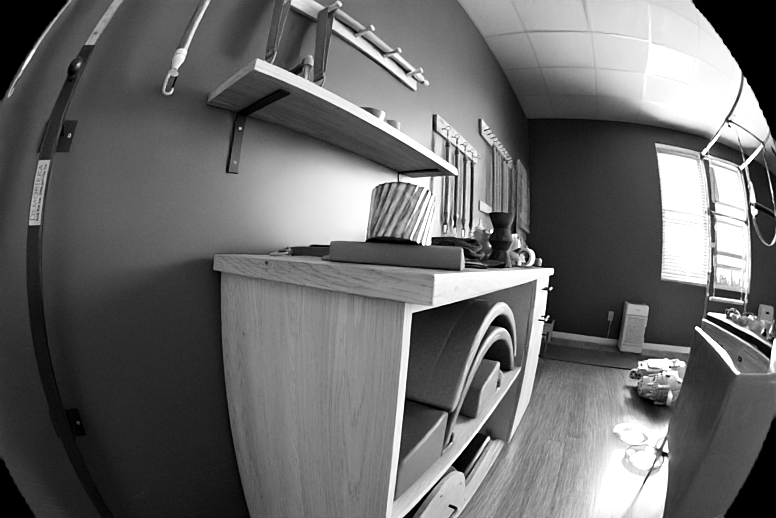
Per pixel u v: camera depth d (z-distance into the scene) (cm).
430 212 47.3
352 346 43.0
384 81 106.6
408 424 59.6
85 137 34.2
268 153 72.2
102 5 19.8
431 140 140.3
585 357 271.1
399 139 83.0
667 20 70.9
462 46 170.2
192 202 58.0
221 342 67.1
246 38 58.4
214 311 65.3
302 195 83.3
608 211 314.7
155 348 53.3
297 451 52.1
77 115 30.7
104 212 41.7
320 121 71.4
